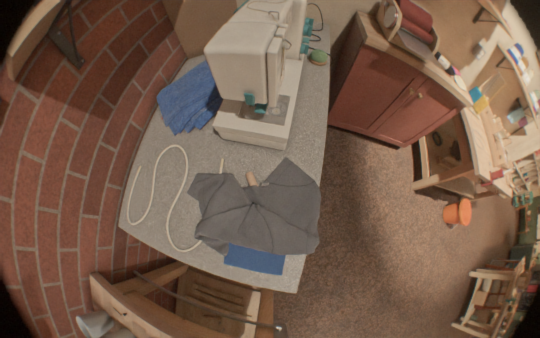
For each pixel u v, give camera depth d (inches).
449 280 33.89
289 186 16.44
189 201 16.08
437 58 16.87
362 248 41.03
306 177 16.68
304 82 20.11
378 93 29.53
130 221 15.24
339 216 43.68
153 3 9.87
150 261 22.04
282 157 17.32
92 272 9.38
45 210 4.52
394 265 38.89
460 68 18.49
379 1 16.92
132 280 15.73
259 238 14.54
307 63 21.23
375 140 49.94
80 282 6.99
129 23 8.76
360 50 21.36
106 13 5.23
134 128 16.31
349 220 43.32
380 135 43.47
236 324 28.02
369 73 25.62
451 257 36.96
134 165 17.13
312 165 17.10
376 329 32.34
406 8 12.18
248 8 8.64
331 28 28.01
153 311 12.33
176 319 12.98
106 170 12.90
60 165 6.51
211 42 7.29
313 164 17.13
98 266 10.63
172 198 16.13
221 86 10.22
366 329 32.82
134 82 13.85
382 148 49.20
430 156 39.14
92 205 10.96
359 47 21.52
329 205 44.53
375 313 34.49
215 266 14.38
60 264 4.99
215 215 14.75
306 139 17.87
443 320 27.18
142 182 16.56
